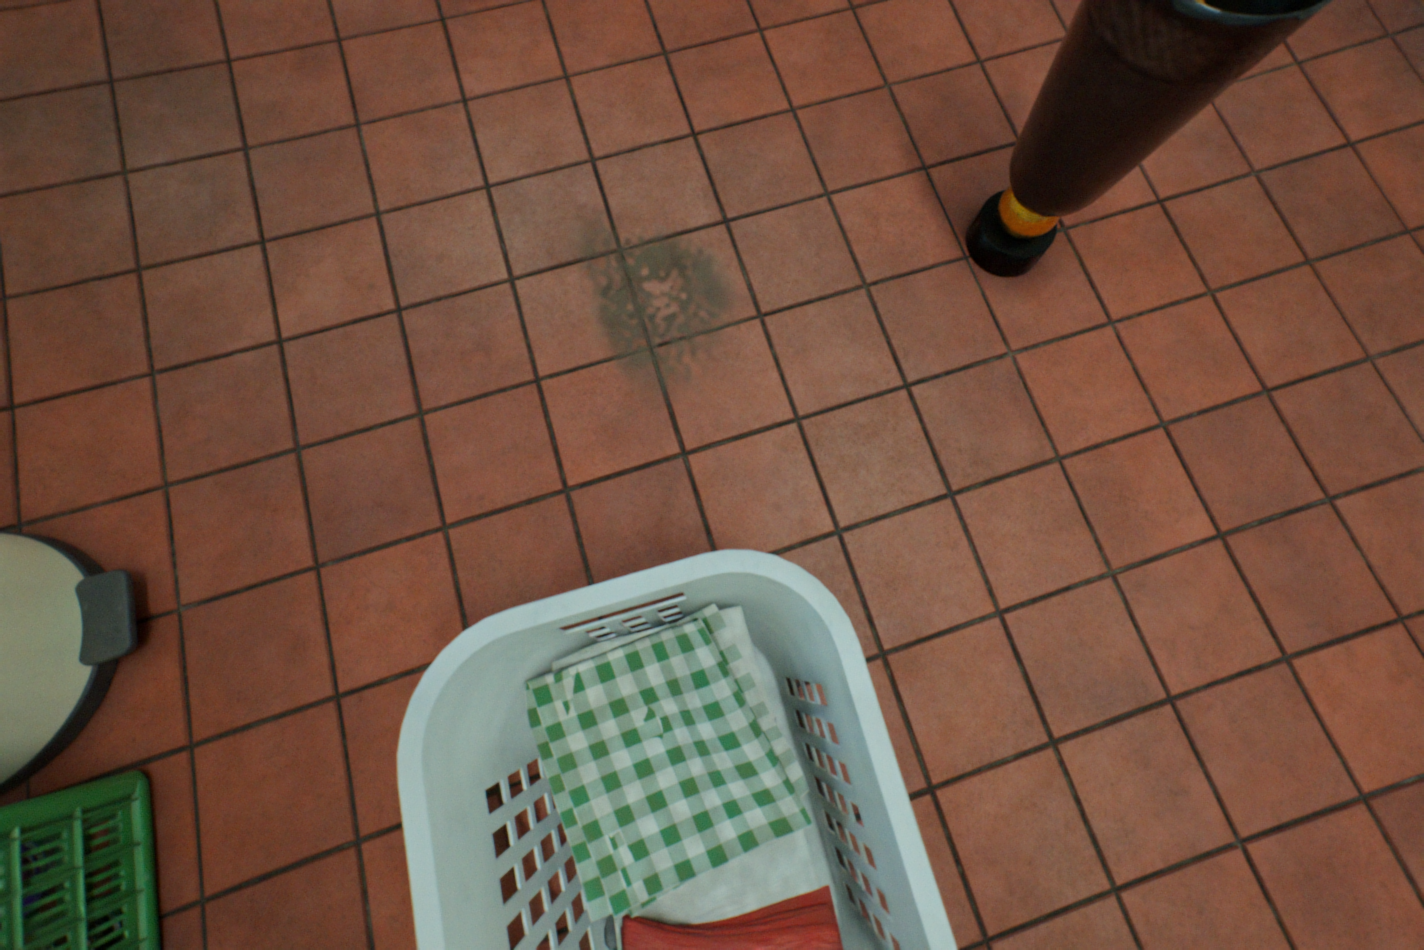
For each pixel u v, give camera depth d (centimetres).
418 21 96.6
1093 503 80.6
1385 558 79.9
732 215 89.7
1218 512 80.8
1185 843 71.1
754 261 87.9
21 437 78.9
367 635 74.2
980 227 84.8
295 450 79.8
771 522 78.9
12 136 89.3
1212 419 83.9
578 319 85.0
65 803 61.0
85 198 87.3
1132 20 51.0
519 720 61.4
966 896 69.1
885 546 78.5
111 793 65.0
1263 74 98.7
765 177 91.4
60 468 78.1
